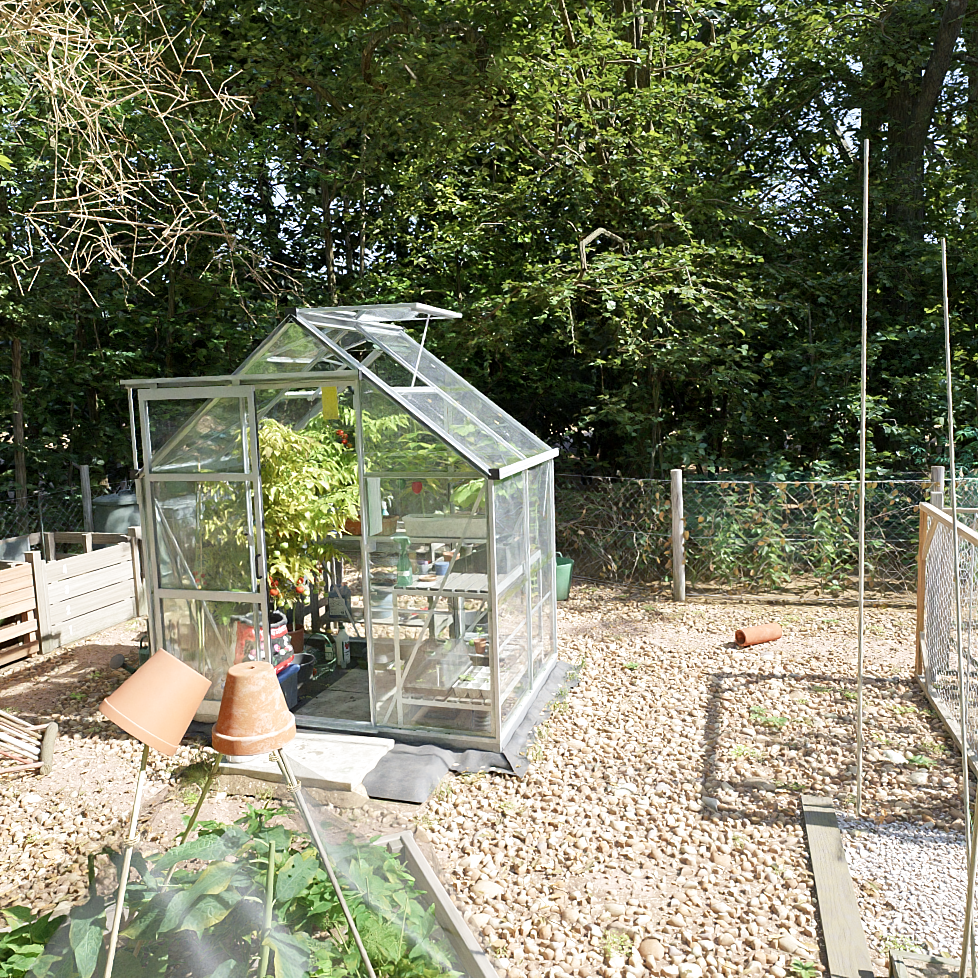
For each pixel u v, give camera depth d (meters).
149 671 1.432
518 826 3.195
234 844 1.604
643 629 5.696
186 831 1.683
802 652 5.112
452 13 6.479
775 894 2.718
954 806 3.239
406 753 3.694
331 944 1.686
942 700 4.154
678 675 4.753
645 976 2.357
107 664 5.315
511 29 6.594
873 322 8.344
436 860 2.973
